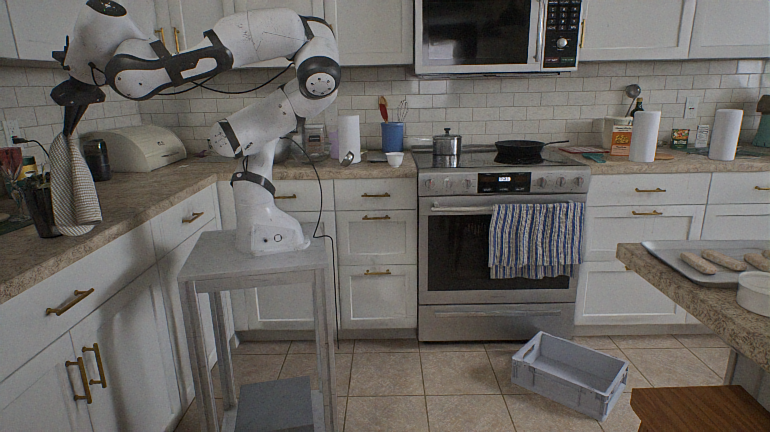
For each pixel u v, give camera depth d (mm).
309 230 1525
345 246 2154
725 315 732
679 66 2518
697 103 2568
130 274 1367
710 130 2616
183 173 2043
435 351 2277
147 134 2227
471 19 2095
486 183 2026
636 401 986
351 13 2161
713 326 756
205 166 2215
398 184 2070
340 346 2335
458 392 1970
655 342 2316
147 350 1470
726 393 983
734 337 711
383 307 2251
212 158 2432
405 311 2256
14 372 944
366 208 2102
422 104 2578
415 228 2128
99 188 1765
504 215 2001
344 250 2159
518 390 1976
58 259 1061
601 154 2242
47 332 1033
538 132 2622
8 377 928
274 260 1268
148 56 974
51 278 1048
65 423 1096
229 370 1650
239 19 993
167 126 2616
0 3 1285
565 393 1877
